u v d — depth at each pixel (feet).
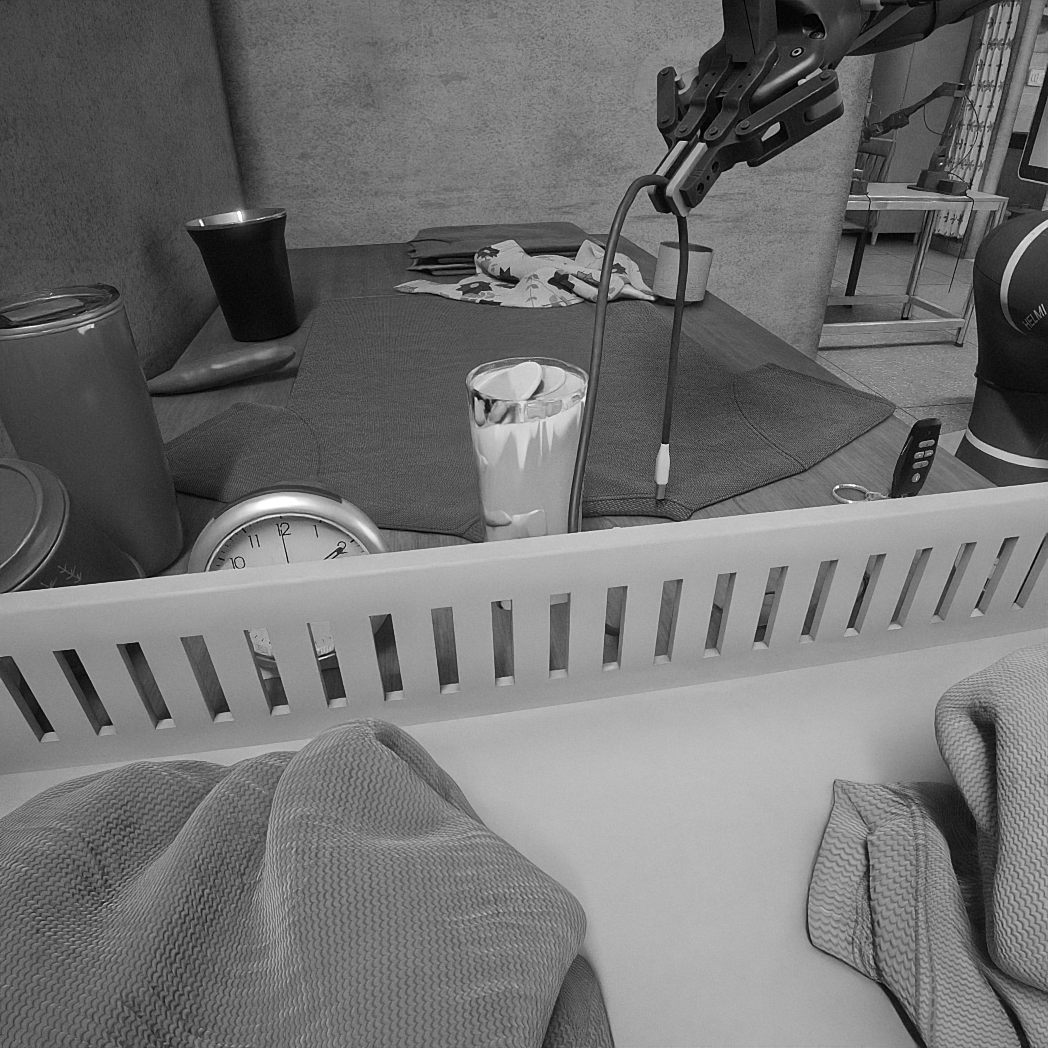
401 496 1.820
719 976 0.826
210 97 3.886
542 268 3.356
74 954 0.515
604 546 1.040
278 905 0.582
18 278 1.771
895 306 12.898
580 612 1.098
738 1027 0.776
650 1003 0.802
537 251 3.979
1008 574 1.240
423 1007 0.490
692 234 5.320
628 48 4.550
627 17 4.447
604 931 0.876
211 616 0.978
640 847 0.976
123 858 0.644
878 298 11.767
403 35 4.291
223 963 0.570
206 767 0.854
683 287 1.444
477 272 3.904
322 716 1.122
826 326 10.284
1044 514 1.172
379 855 0.599
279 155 4.534
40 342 1.199
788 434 2.119
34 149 1.885
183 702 1.055
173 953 0.537
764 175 5.167
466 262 4.024
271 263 2.829
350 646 1.053
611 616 1.433
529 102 4.632
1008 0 13.829
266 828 0.678
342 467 1.959
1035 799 0.654
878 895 0.834
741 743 1.130
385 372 2.590
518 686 1.164
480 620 1.070
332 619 1.019
